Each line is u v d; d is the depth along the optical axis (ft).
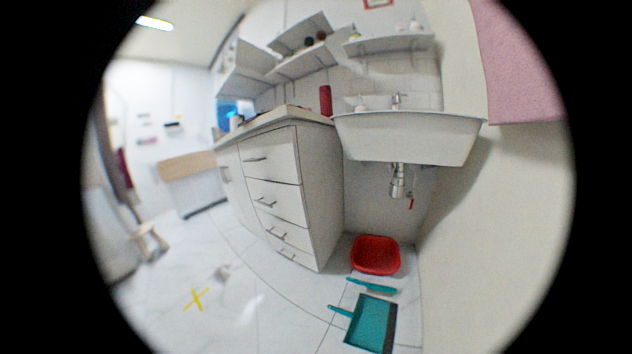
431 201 1.758
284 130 0.992
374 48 1.195
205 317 0.595
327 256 2.006
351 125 0.969
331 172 1.839
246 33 2.084
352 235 2.803
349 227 2.876
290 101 2.409
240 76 1.555
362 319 0.960
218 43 2.554
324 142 1.536
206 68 3.728
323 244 1.779
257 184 1.529
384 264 1.847
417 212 1.973
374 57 1.373
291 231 1.527
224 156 1.946
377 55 1.335
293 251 1.784
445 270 0.829
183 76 2.735
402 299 1.113
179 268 1.149
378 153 1.001
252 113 3.145
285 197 1.302
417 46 0.911
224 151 1.875
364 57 1.396
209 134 5.480
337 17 1.179
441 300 0.629
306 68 1.742
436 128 0.660
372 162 2.108
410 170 1.722
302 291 1.471
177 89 2.756
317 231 1.550
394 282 1.443
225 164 2.038
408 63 1.172
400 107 1.543
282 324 0.893
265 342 0.593
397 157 0.940
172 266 1.090
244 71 1.469
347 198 2.613
